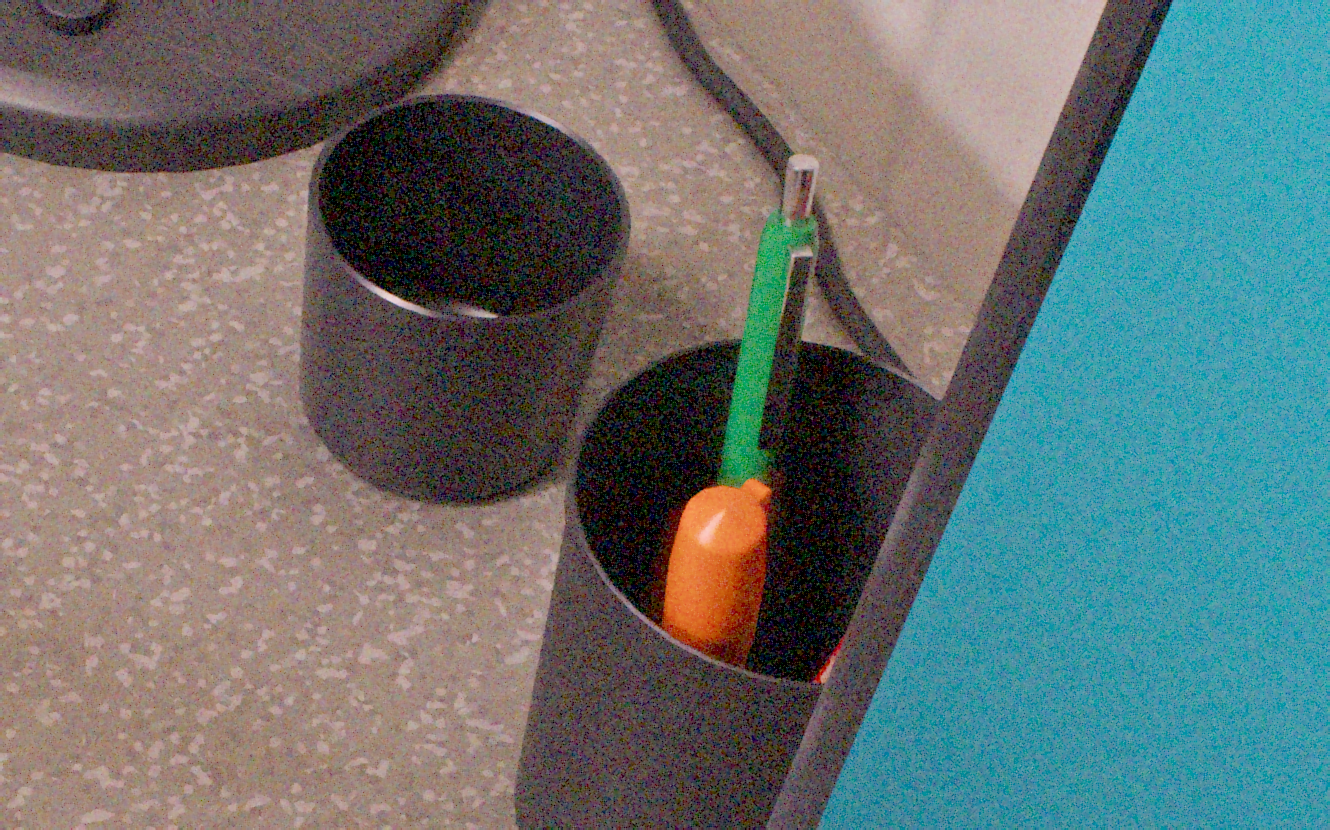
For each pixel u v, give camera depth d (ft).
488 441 2.383
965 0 2.839
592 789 2.128
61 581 2.362
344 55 2.622
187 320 2.519
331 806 2.278
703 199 2.657
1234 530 1.330
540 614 2.395
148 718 2.302
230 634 2.353
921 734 1.537
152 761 2.282
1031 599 1.443
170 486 2.424
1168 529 1.360
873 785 1.581
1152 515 1.365
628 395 2.102
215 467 2.439
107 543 2.387
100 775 2.270
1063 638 1.435
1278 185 1.248
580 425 2.504
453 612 2.387
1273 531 1.314
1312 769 1.343
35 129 2.572
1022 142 2.840
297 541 2.408
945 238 2.981
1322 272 1.246
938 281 2.637
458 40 2.730
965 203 2.938
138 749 2.286
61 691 2.307
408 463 2.402
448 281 2.528
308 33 2.625
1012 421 1.412
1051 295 1.366
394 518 2.431
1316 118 1.223
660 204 2.648
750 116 2.691
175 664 2.332
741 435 2.115
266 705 2.320
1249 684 1.355
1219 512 1.334
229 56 2.599
